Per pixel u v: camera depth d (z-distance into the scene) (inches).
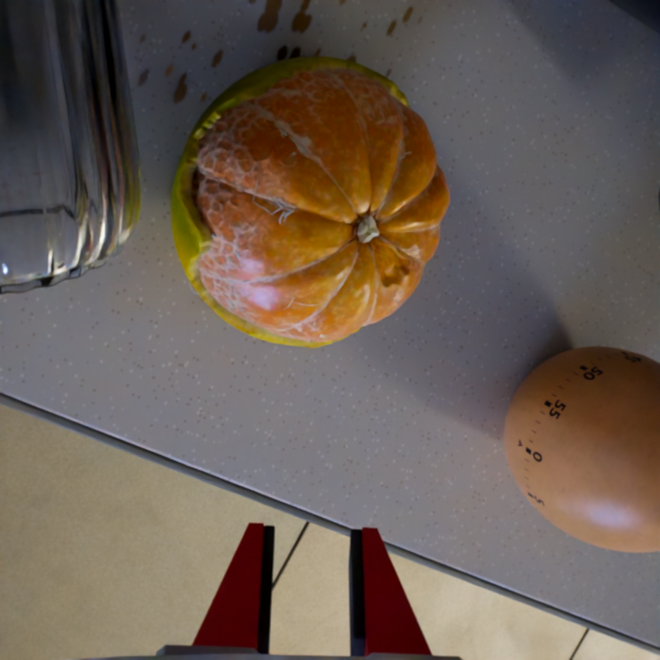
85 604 60.31
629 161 19.36
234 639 9.49
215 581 62.94
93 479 58.61
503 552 20.57
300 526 64.08
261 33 16.36
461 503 19.93
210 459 17.85
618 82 18.86
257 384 17.82
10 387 16.34
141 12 15.65
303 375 18.08
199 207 15.04
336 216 14.76
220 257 15.02
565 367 18.70
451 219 18.35
